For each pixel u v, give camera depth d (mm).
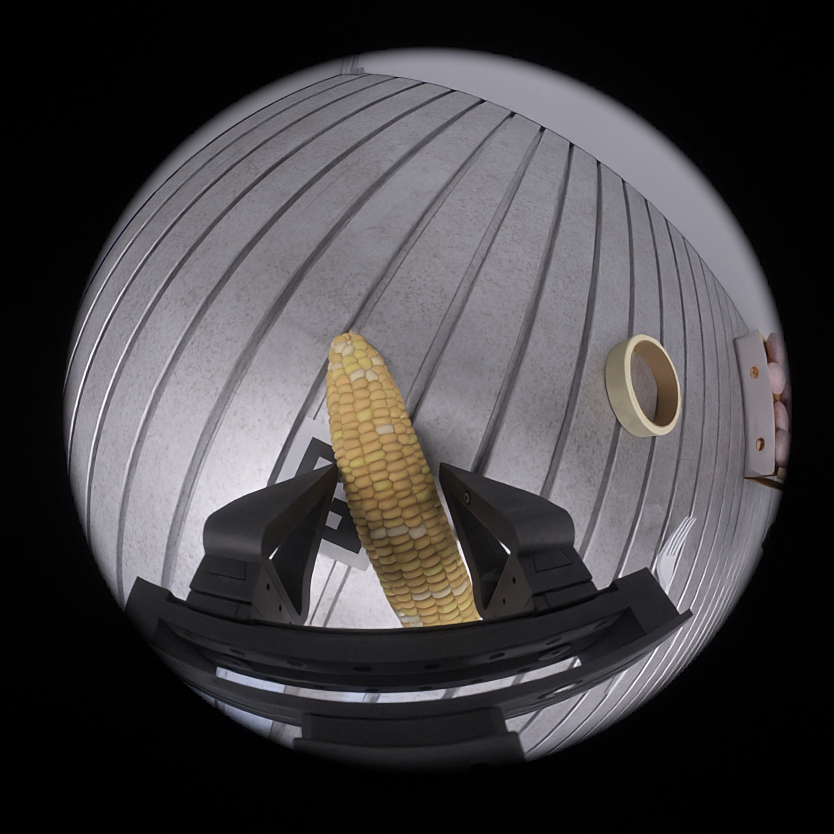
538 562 67
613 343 221
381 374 137
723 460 251
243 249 168
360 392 127
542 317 206
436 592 115
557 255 224
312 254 180
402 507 121
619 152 266
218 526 60
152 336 142
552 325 207
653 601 51
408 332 181
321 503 115
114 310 136
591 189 270
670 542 197
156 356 141
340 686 52
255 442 151
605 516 192
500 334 195
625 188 308
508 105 275
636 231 276
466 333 190
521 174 257
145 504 125
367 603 149
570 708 158
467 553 106
